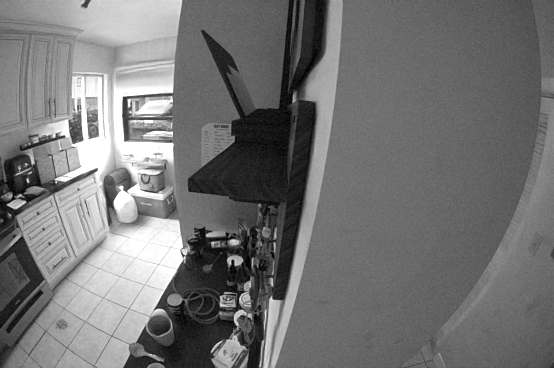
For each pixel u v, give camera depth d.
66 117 1.485
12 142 0.998
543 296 0.325
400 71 0.080
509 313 0.523
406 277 0.125
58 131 1.623
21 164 0.998
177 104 1.010
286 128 0.287
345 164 0.099
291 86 0.319
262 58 0.907
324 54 0.115
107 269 1.657
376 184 0.102
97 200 1.851
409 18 0.068
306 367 0.186
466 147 0.089
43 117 1.187
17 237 0.777
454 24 0.063
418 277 0.125
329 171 0.101
